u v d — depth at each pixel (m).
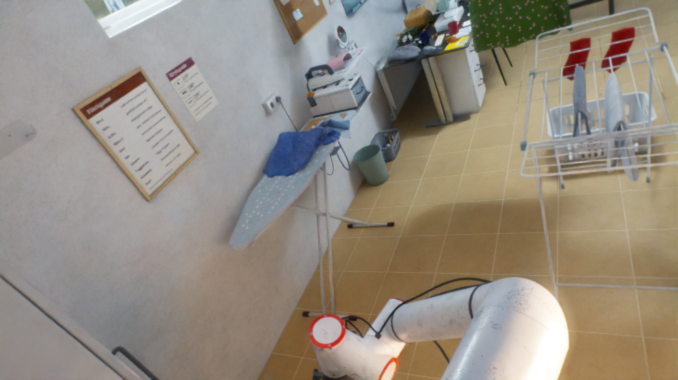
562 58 4.115
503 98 3.954
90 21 1.816
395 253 2.867
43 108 1.634
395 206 3.289
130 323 1.858
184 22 2.240
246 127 2.573
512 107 3.763
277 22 2.917
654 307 1.918
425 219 3.023
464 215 2.895
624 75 3.467
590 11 4.719
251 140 2.601
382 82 4.150
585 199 2.582
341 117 2.721
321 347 0.871
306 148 2.417
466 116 3.924
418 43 3.857
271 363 2.537
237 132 2.505
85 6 1.804
